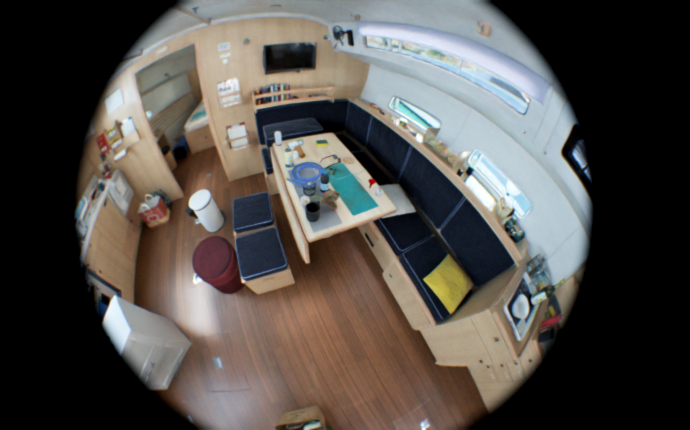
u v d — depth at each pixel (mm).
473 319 691
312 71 1674
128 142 1033
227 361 968
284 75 1592
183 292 1270
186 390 618
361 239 1879
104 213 812
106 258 725
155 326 703
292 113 1920
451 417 581
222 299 1327
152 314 806
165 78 1897
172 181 1782
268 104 1620
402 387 930
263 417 671
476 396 671
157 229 1651
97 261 568
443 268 1137
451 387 840
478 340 635
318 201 1080
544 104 302
